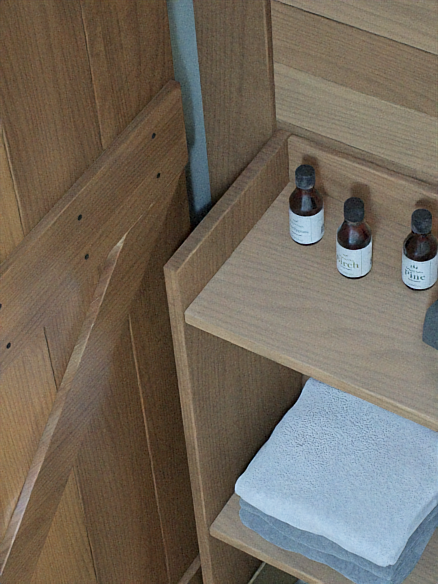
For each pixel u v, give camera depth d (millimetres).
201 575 2487
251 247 2001
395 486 2145
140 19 1772
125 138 1816
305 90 1967
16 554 1940
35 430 1900
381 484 2150
